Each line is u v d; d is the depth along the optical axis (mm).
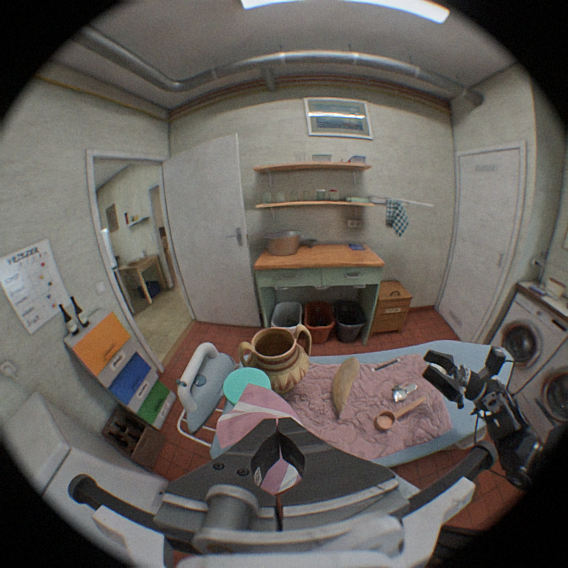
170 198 1474
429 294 1771
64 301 489
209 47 408
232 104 1098
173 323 2134
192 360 385
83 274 654
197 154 1247
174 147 1328
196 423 312
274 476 87
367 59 455
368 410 327
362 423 299
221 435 93
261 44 471
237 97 1055
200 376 404
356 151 1241
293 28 324
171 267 4474
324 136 1218
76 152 382
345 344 1648
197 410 329
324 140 1238
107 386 535
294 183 1471
